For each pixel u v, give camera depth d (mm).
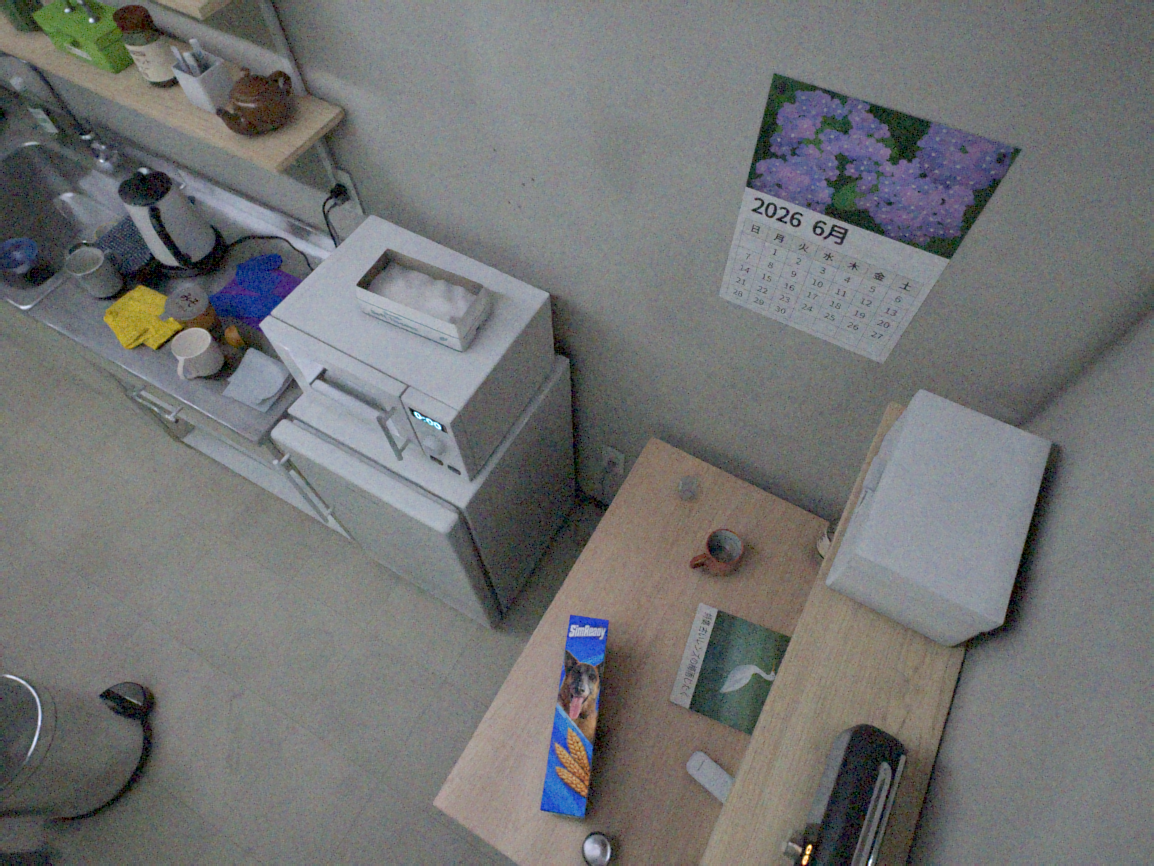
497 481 1532
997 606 795
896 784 726
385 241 1442
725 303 1242
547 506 2012
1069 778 582
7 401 2564
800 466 1526
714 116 962
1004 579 811
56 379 2612
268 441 1603
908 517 850
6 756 1566
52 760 1633
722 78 913
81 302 1763
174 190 1678
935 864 727
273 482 2278
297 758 1963
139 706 1980
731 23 853
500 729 1350
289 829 1877
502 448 1491
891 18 761
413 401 1246
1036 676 707
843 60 820
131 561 2255
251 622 2154
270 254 1842
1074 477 842
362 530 1876
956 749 801
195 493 2375
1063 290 903
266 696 2046
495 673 2073
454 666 2084
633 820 1273
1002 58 739
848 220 980
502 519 1685
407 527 1537
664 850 1250
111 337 1708
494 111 1168
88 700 1813
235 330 1649
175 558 2259
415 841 1861
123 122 1915
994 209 866
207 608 2177
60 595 2202
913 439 904
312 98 1379
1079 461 850
